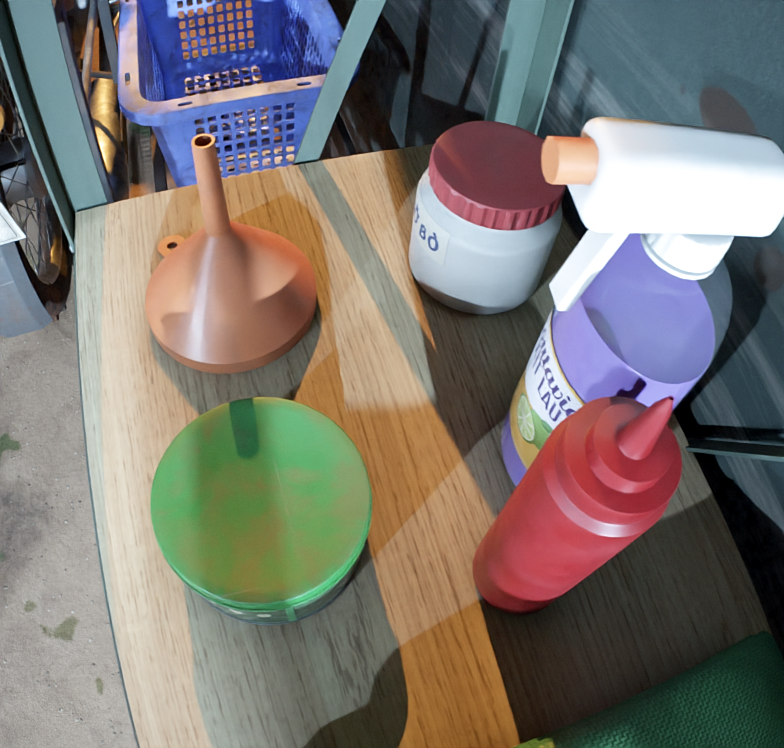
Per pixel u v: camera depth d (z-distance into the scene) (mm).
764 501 396
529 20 477
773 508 388
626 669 358
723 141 206
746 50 310
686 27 351
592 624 371
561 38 464
